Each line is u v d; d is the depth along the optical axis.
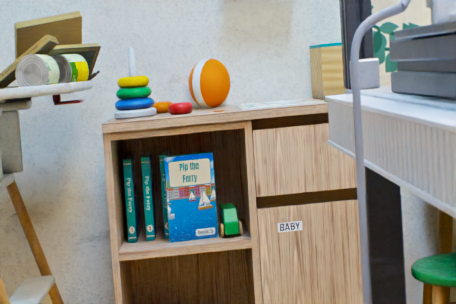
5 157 2.241
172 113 2.190
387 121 0.616
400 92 0.746
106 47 2.409
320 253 2.152
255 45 2.428
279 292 2.154
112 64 2.413
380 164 0.654
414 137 0.541
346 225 2.150
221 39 2.423
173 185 2.185
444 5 0.573
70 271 2.448
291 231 2.145
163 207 2.241
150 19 2.410
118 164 2.277
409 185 0.559
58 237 2.439
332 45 2.260
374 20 0.609
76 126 2.421
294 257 2.149
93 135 2.424
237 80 2.433
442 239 2.363
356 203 2.147
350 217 2.149
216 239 2.188
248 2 2.419
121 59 2.414
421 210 2.482
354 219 2.150
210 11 2.416
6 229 2.431
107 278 2.454
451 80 0.591
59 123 2.418
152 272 2.446
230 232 2.180
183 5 2.411
